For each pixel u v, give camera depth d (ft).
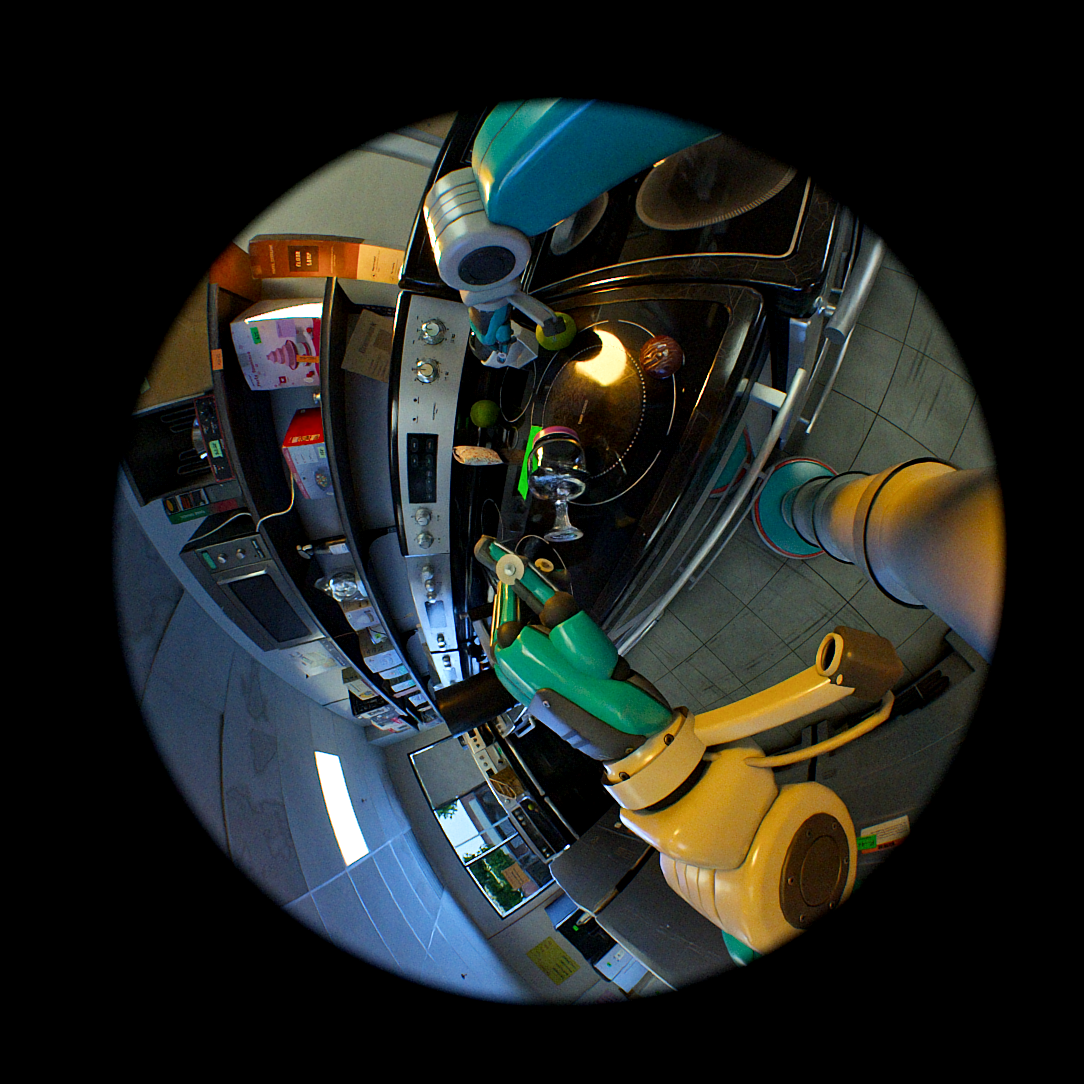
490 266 0.228
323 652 2.974
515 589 0.255
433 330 1.020
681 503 0.756
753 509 2.293
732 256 0.274
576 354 0.911
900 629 0.908
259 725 1.922
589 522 1.099
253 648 2.586
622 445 0.861
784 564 2.237
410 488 1.788
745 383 0.531
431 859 4.879
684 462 0.677
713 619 3.199
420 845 5.144
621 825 2.785
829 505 0.562
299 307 0.709
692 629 3.528
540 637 0.231
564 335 0.804
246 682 2.086
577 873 1.865
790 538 1.854
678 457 0.690
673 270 0.431
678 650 3.797
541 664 0.212
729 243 0.250
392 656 4.464
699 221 0.256
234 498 1.134
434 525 2.155
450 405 1.516
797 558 1.926
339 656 3.311
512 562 0.254
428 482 1.844
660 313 0.552
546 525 1.383
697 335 0.497
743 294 0.323
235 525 1.308
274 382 0.992
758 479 2.341
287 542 2.089
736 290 0.331
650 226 0.377
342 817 2.652
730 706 0.169
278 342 0.737
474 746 6.676
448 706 2.402
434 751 10.123
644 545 0.876
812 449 1.671
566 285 0.801
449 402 1.497
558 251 0.745
